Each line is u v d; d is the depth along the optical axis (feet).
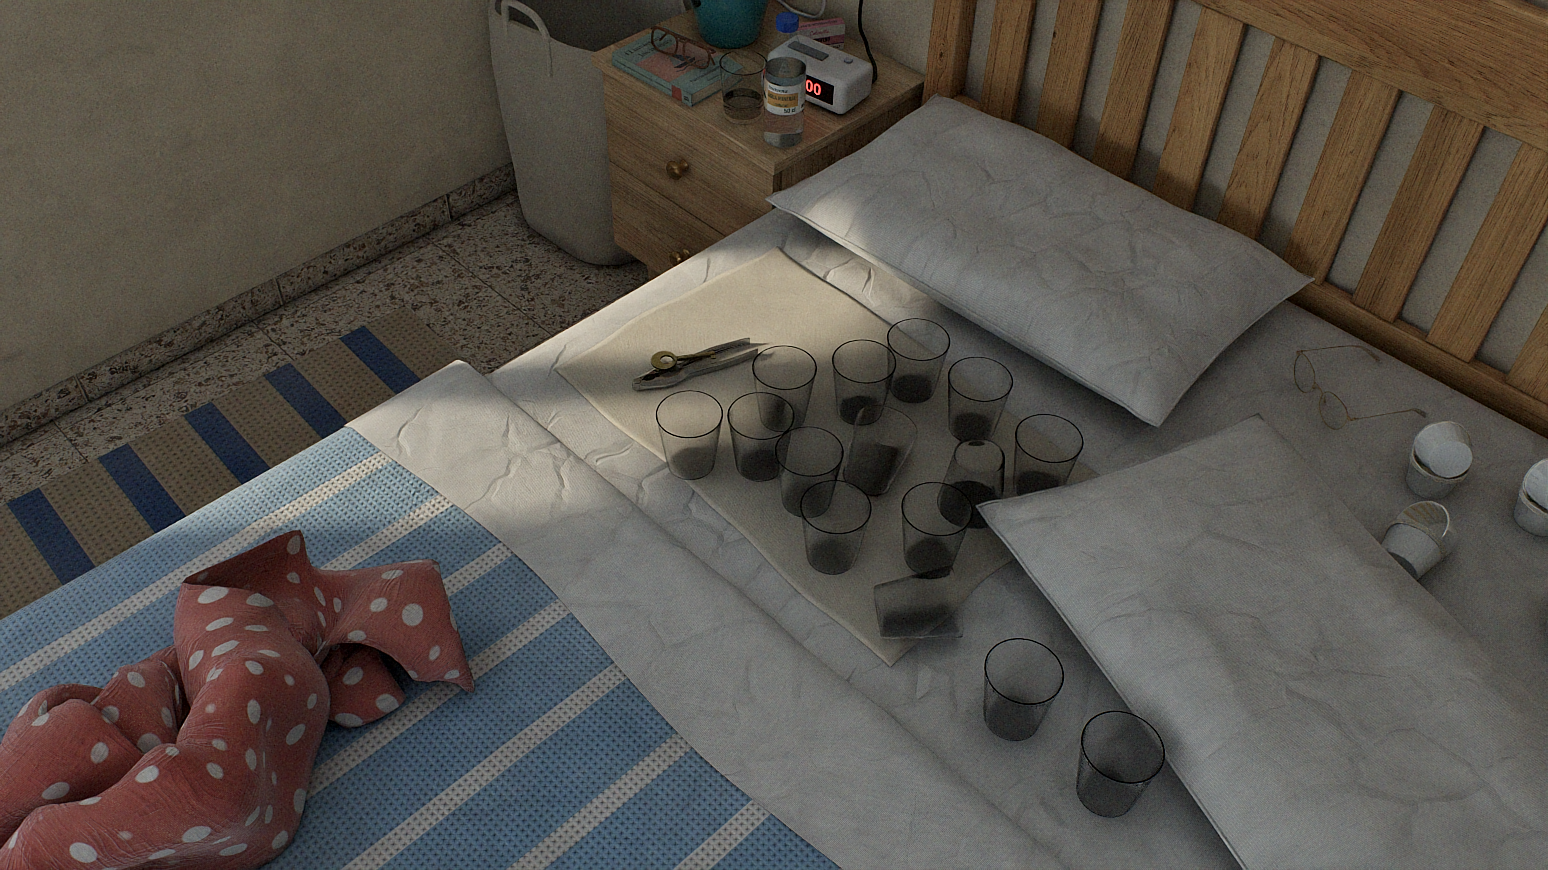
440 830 4.318
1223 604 4.598
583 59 8.016
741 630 4.881
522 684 4.712
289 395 8.216
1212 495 4.901
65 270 7.602
